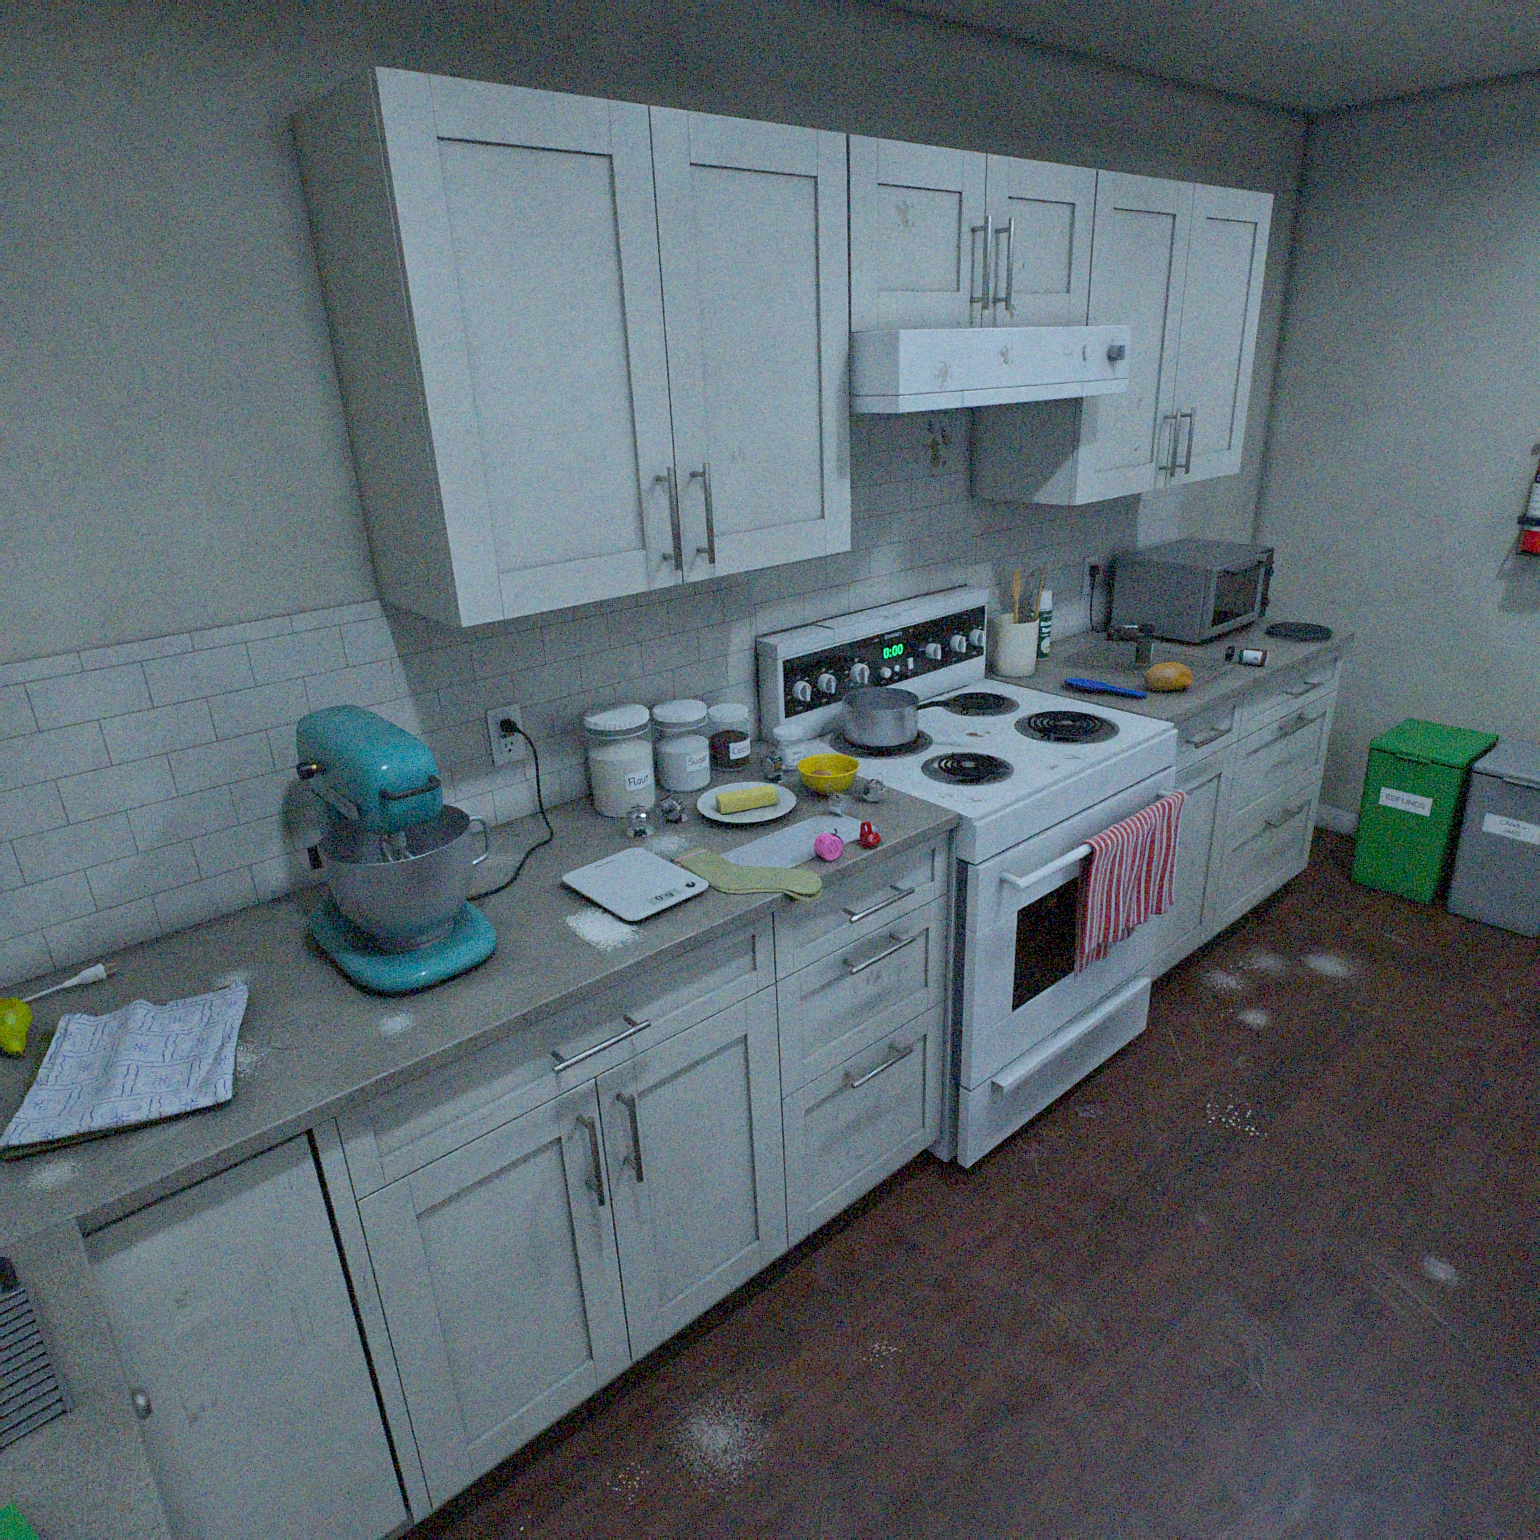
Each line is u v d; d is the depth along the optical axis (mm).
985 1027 2199
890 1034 2100
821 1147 2056
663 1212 1796
